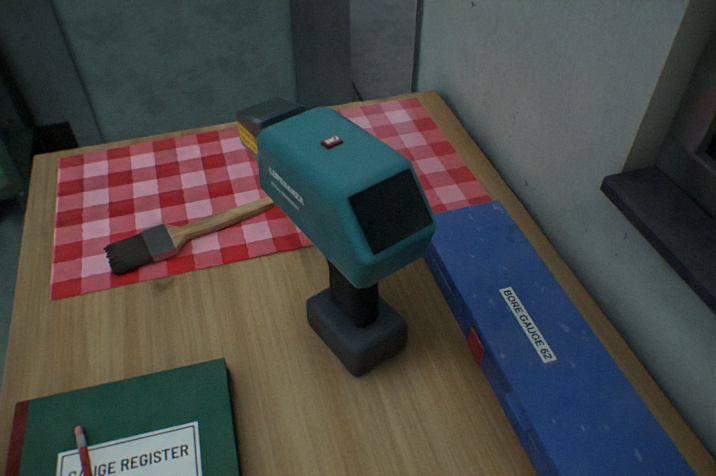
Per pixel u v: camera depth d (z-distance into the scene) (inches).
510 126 32.34
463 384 24.21
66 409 22.58
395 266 19.70
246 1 70.11
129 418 22.30
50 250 29.76
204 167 34.35
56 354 25.37
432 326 26.29
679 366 23.36
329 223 18.96
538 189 30.89
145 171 34.12
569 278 28.24
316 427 22.92
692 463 21.82
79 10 66.74
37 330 26.27
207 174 33.89
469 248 27.11
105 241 30.11
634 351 25.94
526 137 30.95
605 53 23.67
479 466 21.79
